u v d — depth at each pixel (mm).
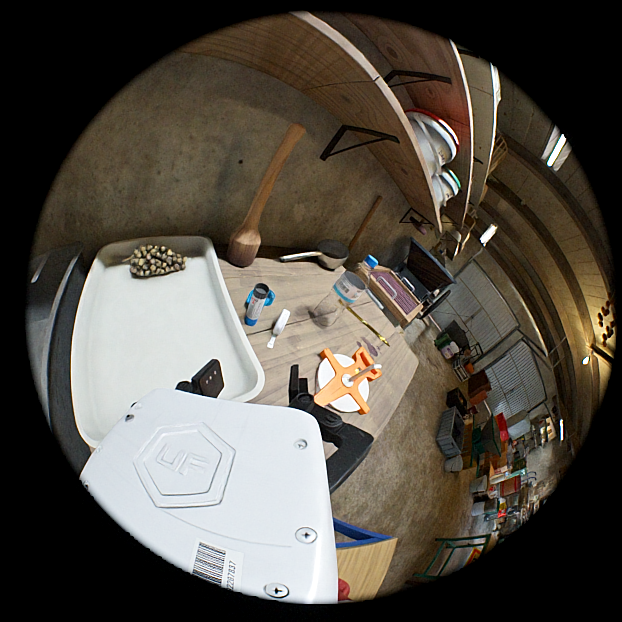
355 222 719
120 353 120
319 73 82
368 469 812
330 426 76
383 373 414
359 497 617
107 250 142
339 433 73
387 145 285
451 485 789
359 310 566
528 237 987
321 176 430
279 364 287
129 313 160
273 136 252
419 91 145
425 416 1465
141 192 159
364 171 481
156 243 248
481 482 651
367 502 592
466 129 180
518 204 742
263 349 290
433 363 2448
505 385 2533
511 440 1160
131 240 191
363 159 430
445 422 1418
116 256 172
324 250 682
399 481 780
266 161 306
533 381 1765
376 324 566
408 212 876
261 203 308
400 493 687
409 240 1279
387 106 125
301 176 398
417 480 813
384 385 385
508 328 2585
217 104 113
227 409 58
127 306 162
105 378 81
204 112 114
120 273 172
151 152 110
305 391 109
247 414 58
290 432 52
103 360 90
